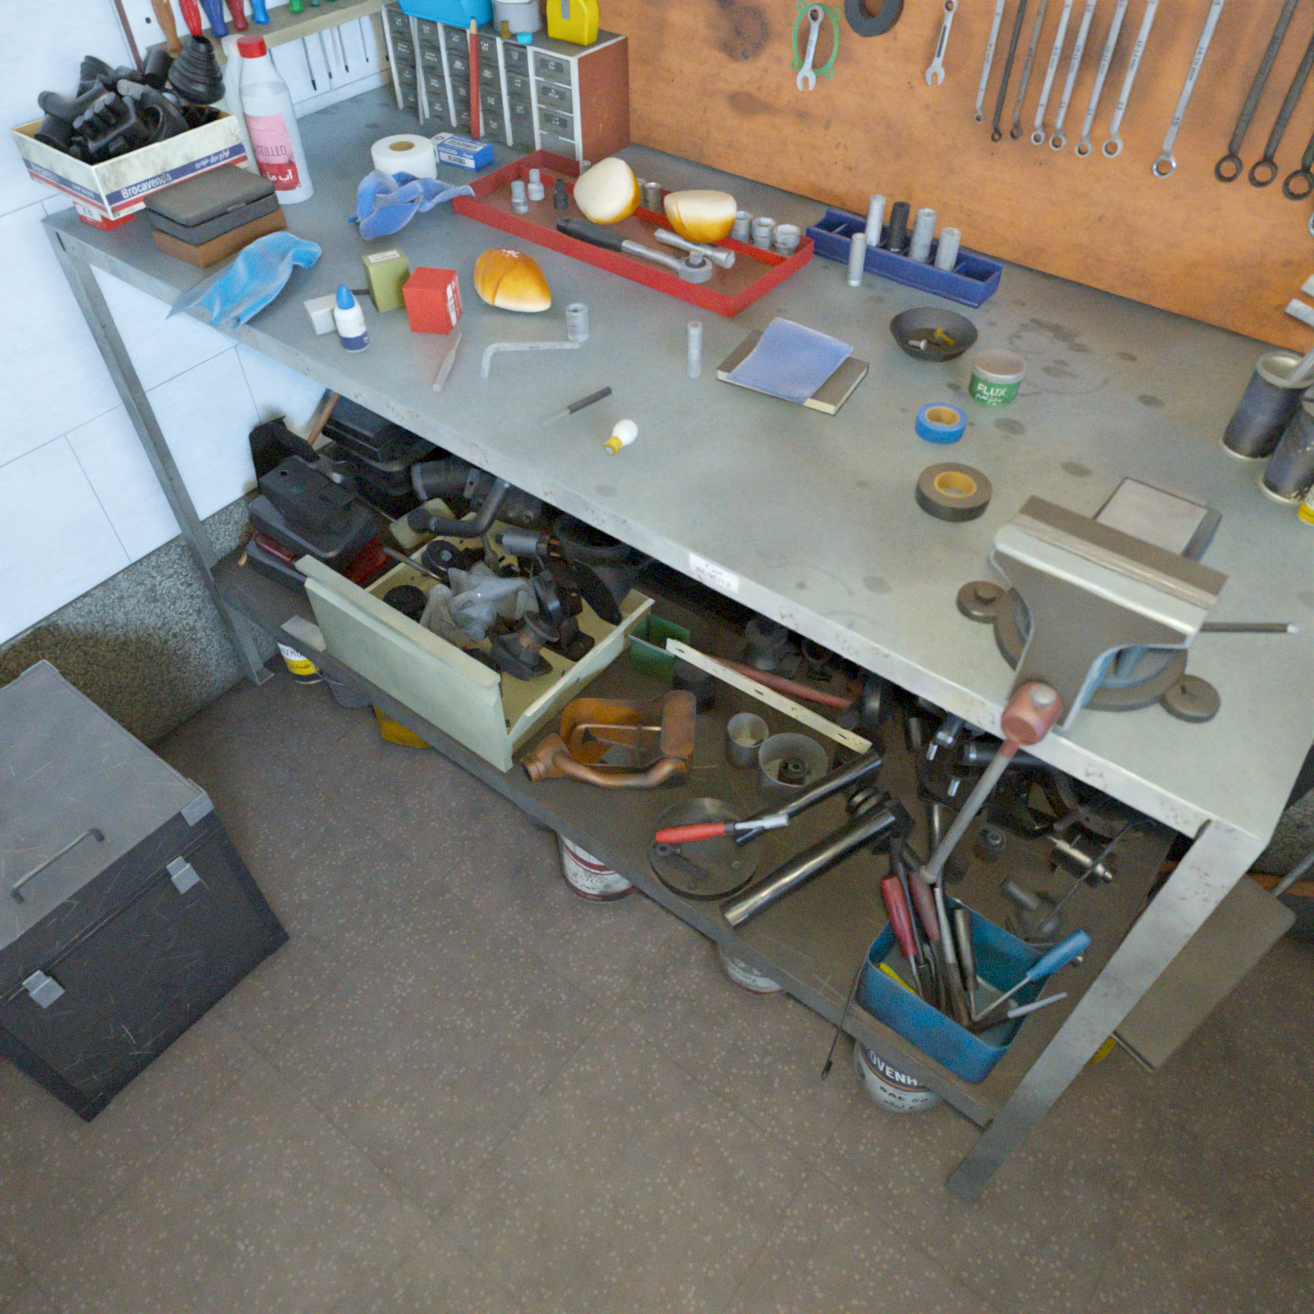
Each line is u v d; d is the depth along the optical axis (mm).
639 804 1623
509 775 1661
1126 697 855
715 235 1333
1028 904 1413
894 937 1452
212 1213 1513
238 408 1896
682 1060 1662
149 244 1418
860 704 1657
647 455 1098
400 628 1577
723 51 1447
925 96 1313
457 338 1243
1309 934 1782
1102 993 1014
